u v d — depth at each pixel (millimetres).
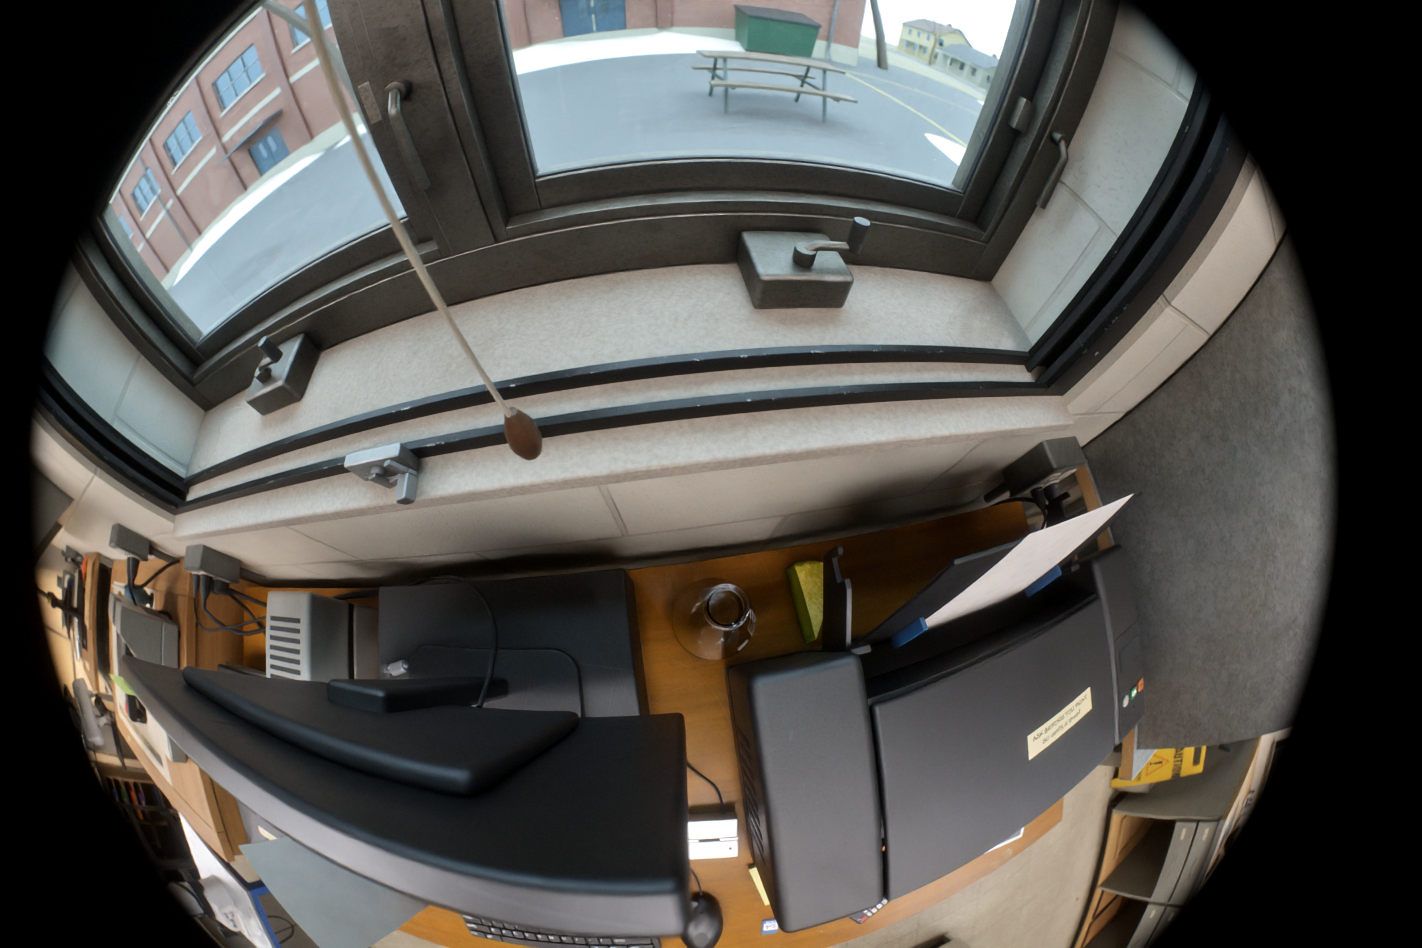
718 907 326
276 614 323
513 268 321
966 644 393
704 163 278
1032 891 602
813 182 299
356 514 265
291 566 460
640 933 52
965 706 275
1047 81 119
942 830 225
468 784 102
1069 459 375
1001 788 234
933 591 256
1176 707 183
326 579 555
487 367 304
